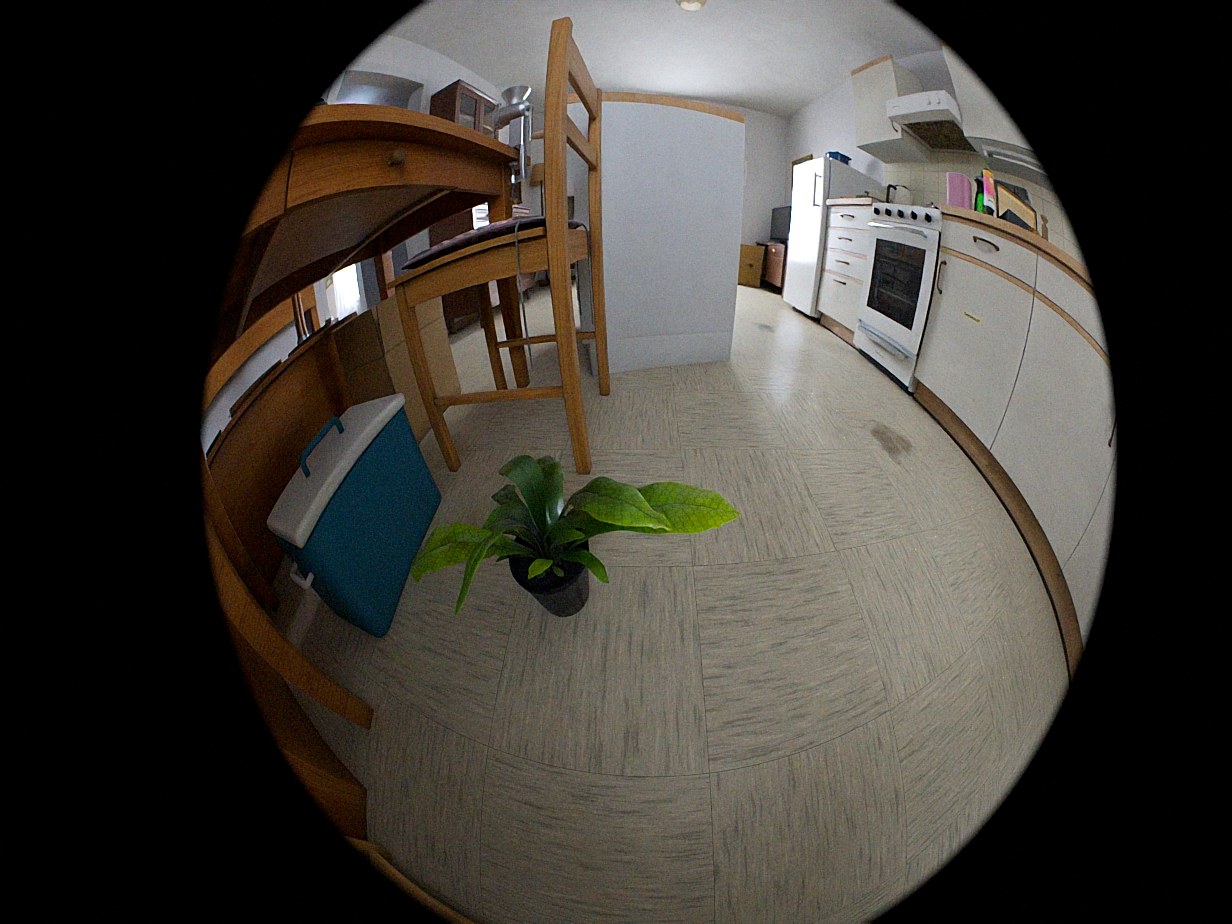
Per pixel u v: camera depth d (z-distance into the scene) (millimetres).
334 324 502
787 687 309
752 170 2732
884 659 303
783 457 691
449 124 238
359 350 494
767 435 761
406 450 431
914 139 598
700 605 418
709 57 1222
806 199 1604
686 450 708
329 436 305
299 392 384
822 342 1531
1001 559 348
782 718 277
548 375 1051
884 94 524
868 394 1018
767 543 502
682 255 880
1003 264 305
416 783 136
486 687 293
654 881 115
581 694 311
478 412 856
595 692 315
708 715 293
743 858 132
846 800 158
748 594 428
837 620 374
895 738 199
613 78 1639
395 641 296
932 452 719
